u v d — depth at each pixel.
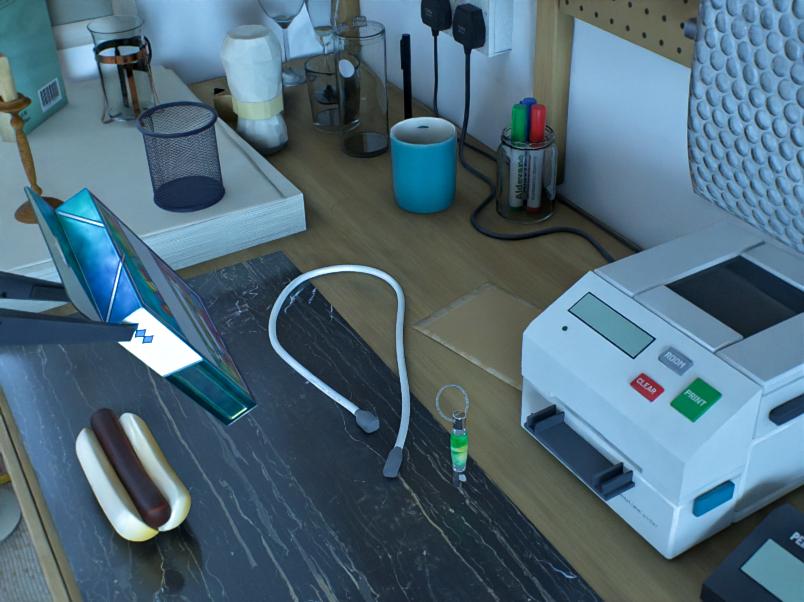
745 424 0.744
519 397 0.958
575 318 0.842
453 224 1.232
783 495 0.834
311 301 1.100
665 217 1.156
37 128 1.380
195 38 1.621
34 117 1.371
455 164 1.242
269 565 0.795
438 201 1.244
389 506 0.844
